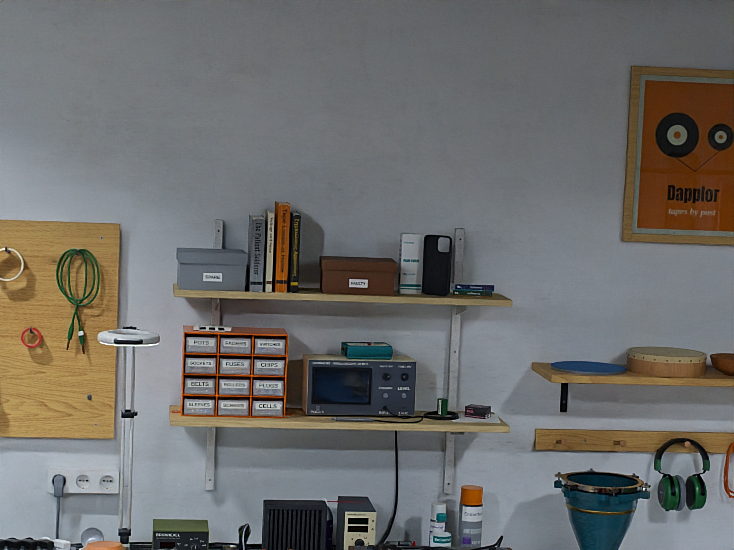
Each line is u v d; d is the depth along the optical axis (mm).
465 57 4827
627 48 4882
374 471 4903
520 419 4942
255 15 4745
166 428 4818
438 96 4828
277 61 4764
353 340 4861
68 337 4700
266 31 4752
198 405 4604
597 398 4965
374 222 4838
